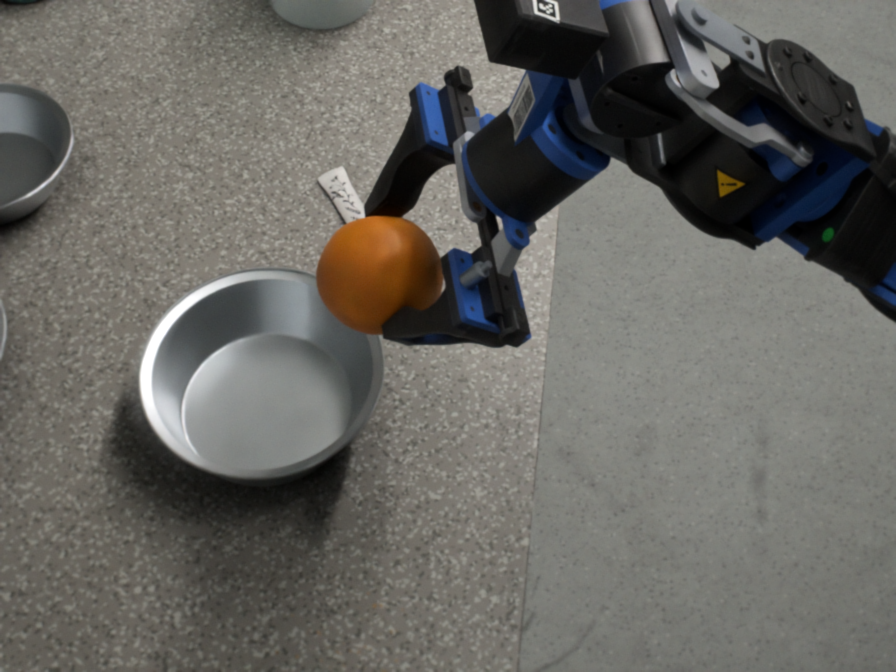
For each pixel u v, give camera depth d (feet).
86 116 3.460
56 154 3.334
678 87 2.048
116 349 3.005
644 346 6.595
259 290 2.974
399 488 2.816
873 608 5.771
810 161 2.167
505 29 1.907
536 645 5.591
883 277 2.339
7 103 3.355
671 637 5.642
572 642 5.607
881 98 7.810
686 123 2.275
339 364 2.995
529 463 2.870
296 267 3.178
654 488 6.092
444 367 3.017
